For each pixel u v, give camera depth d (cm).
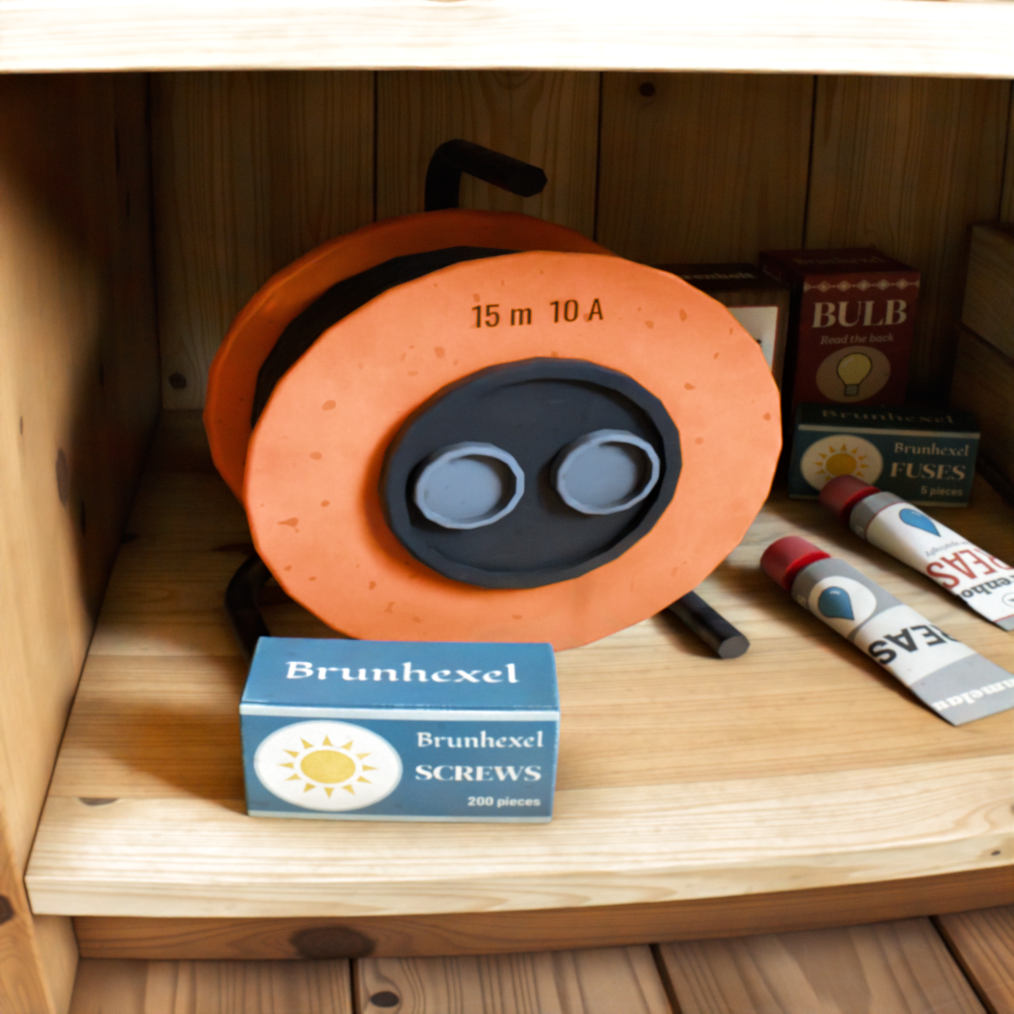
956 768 40.0
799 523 60.1
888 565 55.5
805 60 30.7
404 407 41.8
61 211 46.6
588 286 42.3
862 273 66.9
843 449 61.8
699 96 72.4
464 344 41.7
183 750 41.6
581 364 42.2
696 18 30.3
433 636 44.3
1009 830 36.4
